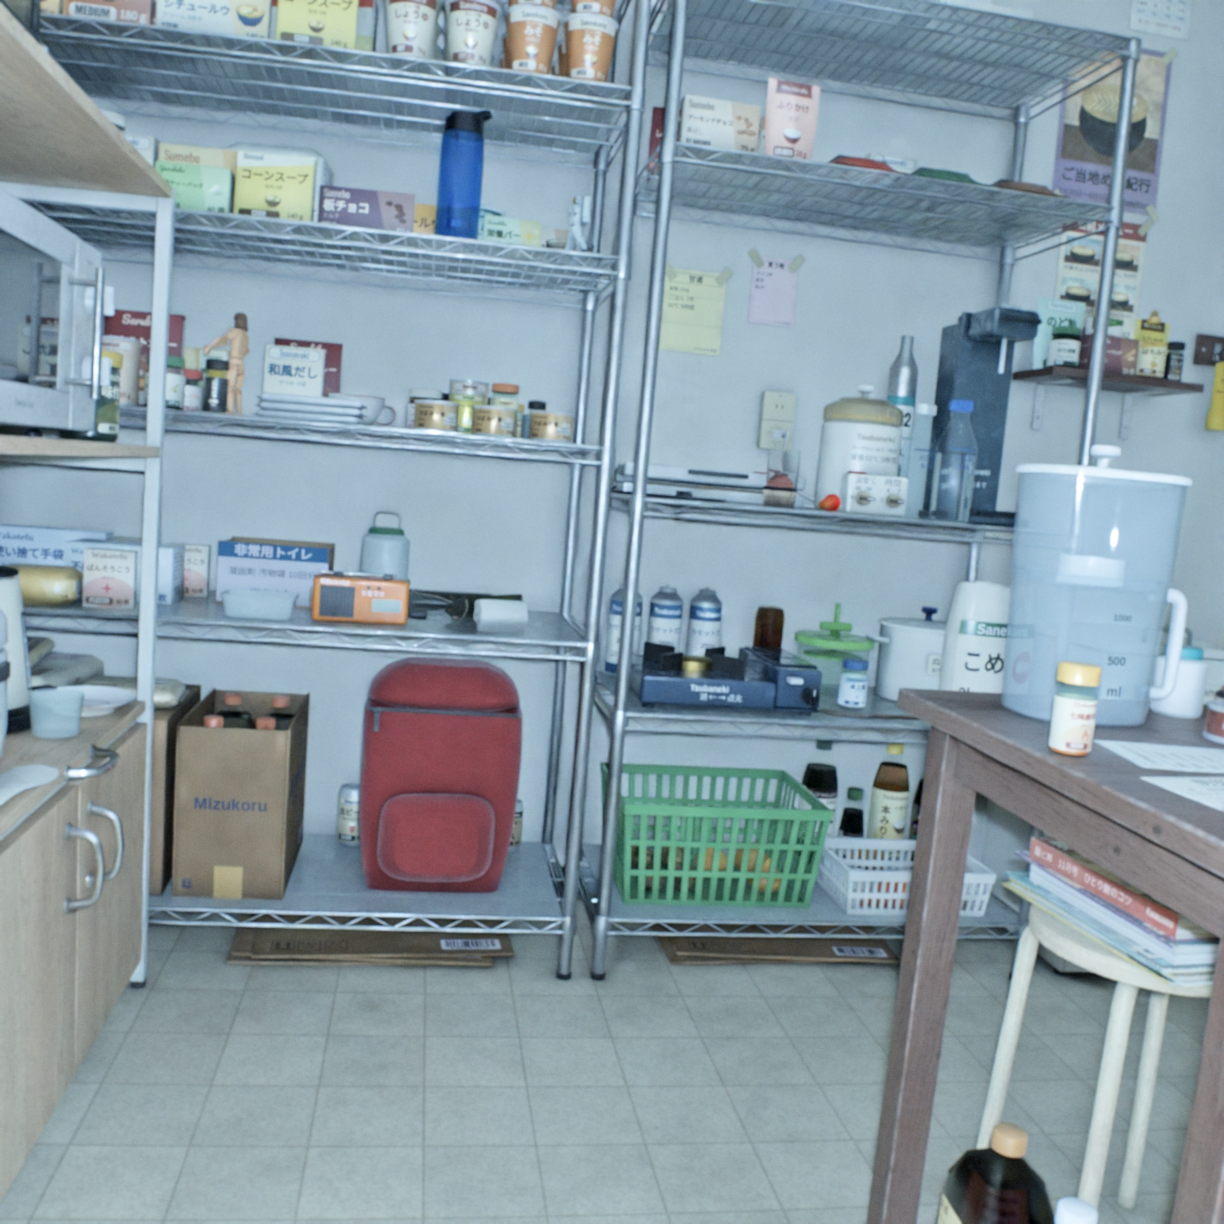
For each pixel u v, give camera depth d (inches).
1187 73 97.46
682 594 96.36
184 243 84.18
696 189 85.83
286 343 86.10
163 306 68.67
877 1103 67.38
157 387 69.22
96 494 88.02
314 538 91.06
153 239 82.05
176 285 86.98
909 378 92.90
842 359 95.92
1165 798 33.74
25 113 51.72
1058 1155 63.04
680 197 92.10
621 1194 56.65
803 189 87.67
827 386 96.01
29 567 73.48
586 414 91.80
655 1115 64.23
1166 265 99.41
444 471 91.98
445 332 90.60
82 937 59.41
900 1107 50.17
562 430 77.16
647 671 82.58
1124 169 79.74
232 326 88.02
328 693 92.81
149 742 71.90
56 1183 53.23
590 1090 66.36
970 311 97.13
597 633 78.23
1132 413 100.69
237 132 86.23
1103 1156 47.54
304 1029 70.53
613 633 92.27
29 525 87.53
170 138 85.53
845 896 85.53
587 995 78.79
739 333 94.28
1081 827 38.76
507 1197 55.63
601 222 89.98
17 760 55.39
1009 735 41.56
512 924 90.21
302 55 80.14
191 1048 66.93
